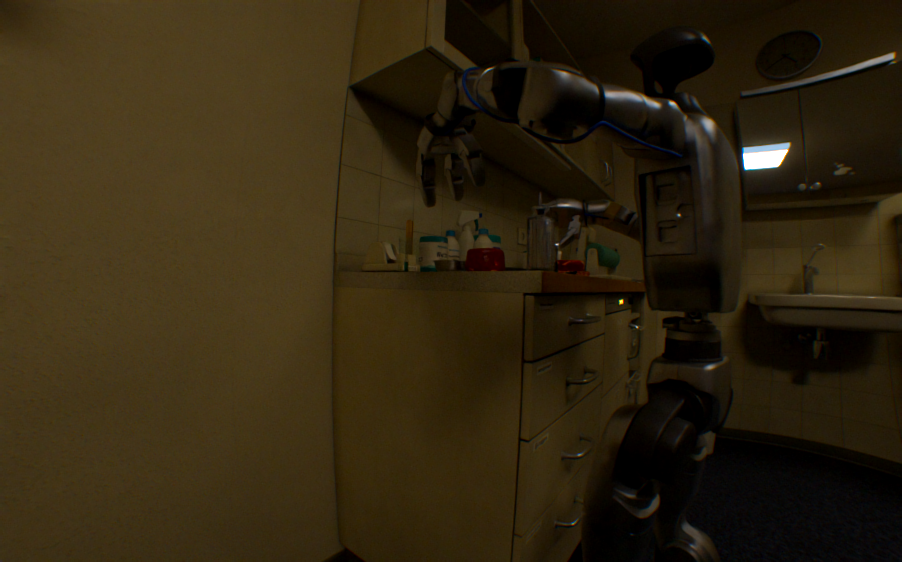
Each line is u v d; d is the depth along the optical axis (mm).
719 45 1893
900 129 1342
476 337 681
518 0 1218
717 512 1135
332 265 961
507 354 640
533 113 342
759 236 1761
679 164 451
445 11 851
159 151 607
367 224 1051
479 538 644
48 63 489
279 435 810
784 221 1682
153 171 600
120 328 554
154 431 587
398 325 802
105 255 538
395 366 801
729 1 1689
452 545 681
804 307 1301
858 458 1454
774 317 1407
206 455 663
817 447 1528
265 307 803
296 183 872
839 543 1010
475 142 530
